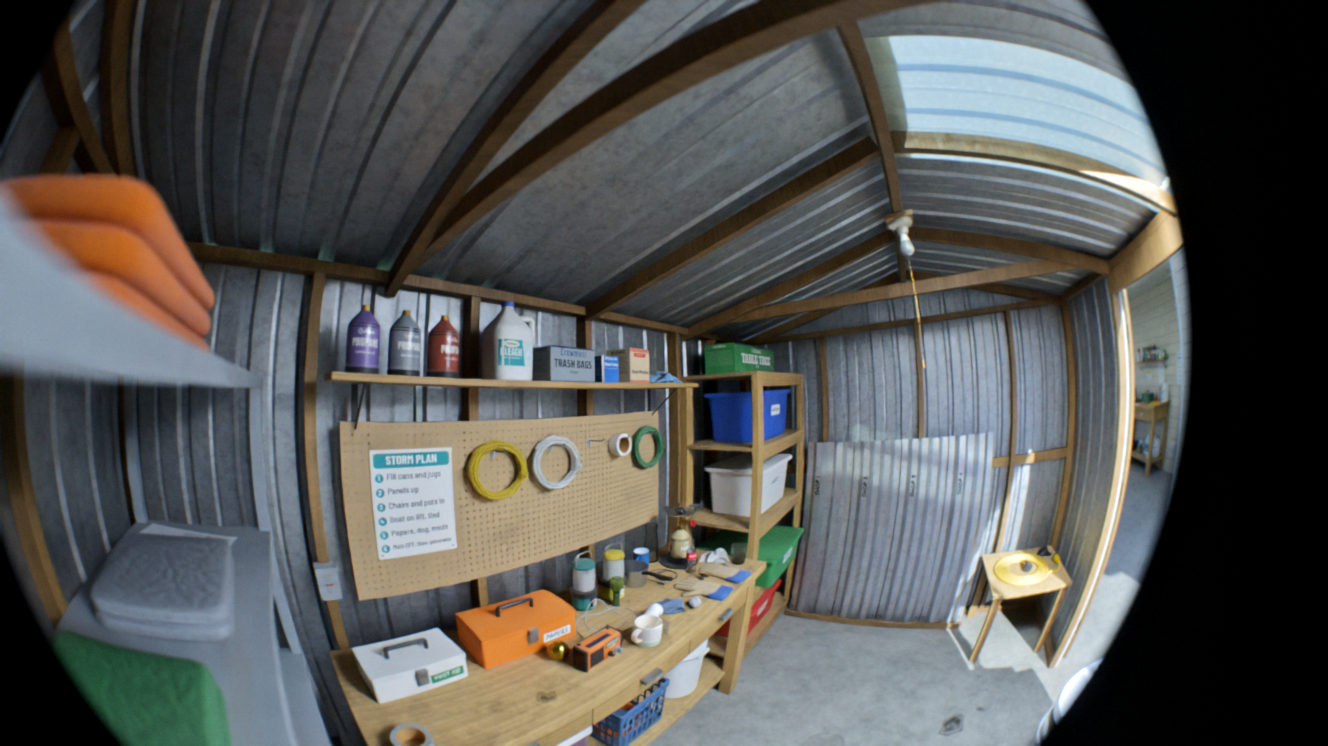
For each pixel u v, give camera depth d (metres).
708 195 1.120
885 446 1.927
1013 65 0.254
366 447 1.005
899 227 1.069
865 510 1.925
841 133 0.863
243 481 0.788
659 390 2.142
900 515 1.753
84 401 0.304
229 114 0.453
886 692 0.915
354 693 0.608
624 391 1.937
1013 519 1.123
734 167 1.000
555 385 1.247
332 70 0.489
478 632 0.913
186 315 0.279
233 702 0.153
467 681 0.785
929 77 0.498
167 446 0.615
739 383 2.901
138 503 0.433
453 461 1.195
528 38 0.558
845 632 1.634
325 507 0.949
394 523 1.018
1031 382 1.194
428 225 0.898
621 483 1.725
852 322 2.295
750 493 1.952
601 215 1.147
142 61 0.200
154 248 0.175
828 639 1.628
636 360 1.630
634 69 0.456
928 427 1.792
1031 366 1.203
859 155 0.865
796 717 1.033
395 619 1.010
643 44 0.598
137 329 0.089
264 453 0.846
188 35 0.238
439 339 1.077
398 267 1.057
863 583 1.794
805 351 2.560
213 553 0.409
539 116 0.746
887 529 1.791
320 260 0.978
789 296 2.164
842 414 2.295
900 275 1.744
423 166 0.805
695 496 2.315
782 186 1.071
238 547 0.559
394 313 1.201
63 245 0.070
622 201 1.094
